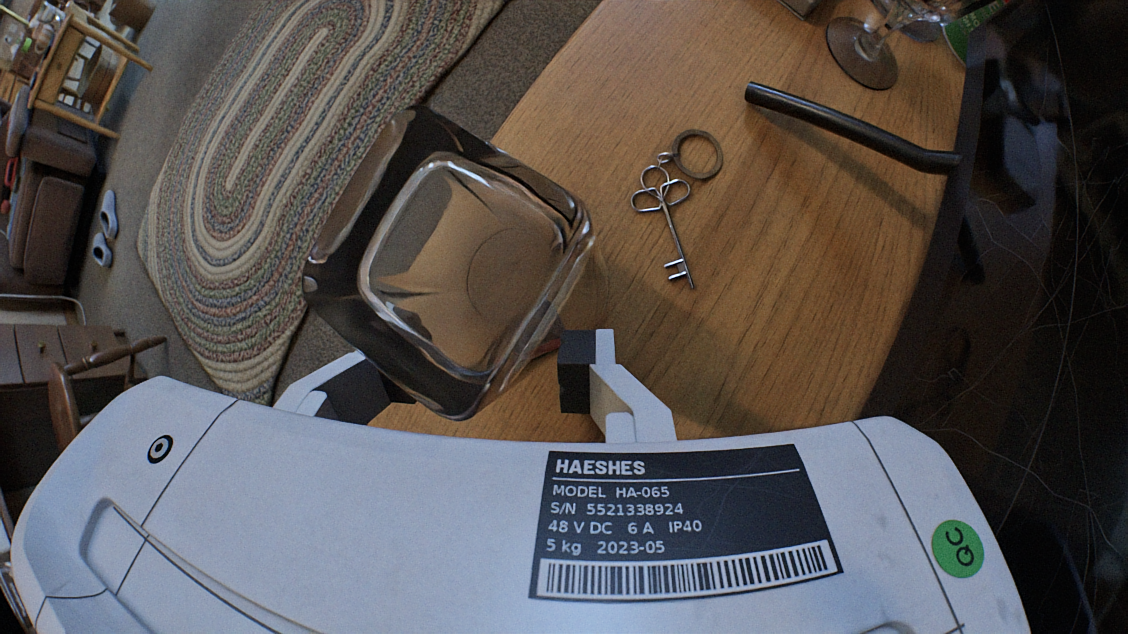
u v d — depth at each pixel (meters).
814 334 0.205
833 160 0.215
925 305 0.131
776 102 0.197
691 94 0.215
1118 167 0.051
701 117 0.213
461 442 0.059
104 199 0.658
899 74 0.224
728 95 0.215
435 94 0.786
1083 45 0.065
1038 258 0.080
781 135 0.215
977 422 0.081
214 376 0.685
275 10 0.787
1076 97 0.071
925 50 0.229
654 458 0.058
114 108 0.744
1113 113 0.052
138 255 0.708
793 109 0.193
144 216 0.706
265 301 0.719
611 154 0.209
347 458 0.051
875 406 0.131
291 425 0.054
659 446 0.061
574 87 0.212
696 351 0.202
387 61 0.778
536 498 0.050
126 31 0.782
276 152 0.751
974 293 0.106
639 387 0.084
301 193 0.745
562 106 0.211
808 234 0.210
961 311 0.109
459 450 0.057
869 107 0.220
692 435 0.198
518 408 0.196
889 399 0.126
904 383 0.122
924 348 0.120
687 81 0.215
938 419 0.097
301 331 0.728
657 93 0.214
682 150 0.211
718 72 0.217
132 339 0.681
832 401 0.202
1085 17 0.062
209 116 0.752
